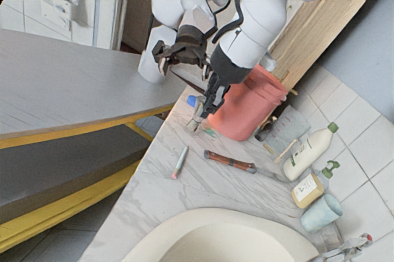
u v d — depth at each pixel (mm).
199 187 349
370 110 575
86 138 730
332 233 498
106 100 527
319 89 850
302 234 473
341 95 712
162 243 230
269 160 614
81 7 993
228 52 282
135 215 237
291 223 473
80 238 745
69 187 627
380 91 577
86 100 485
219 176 407
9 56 439
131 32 1873
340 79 765
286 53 977
